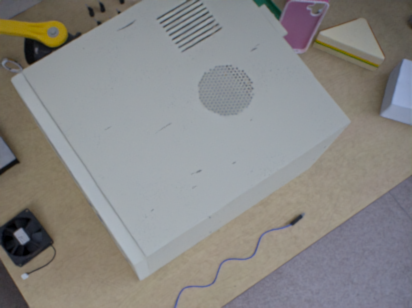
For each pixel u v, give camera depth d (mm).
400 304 1574
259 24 736
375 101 928
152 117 701
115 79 715
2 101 927
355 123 917
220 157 688
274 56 724
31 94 712
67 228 871
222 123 699
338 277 1593
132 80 715
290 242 865
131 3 976
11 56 949
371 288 1585
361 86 935
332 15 970
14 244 847
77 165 687
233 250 862
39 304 840
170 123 699
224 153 689
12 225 868
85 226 871
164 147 691
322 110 704
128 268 854
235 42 729
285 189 888
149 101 707
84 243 864
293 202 882
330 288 1585
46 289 846
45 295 843
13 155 874
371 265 1602
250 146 691
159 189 677
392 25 965
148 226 665
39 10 972
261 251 862
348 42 906
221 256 859
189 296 843
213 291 845
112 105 706
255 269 854
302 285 1587
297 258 1607
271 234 869
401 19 969
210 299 842
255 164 685
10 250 857
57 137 697
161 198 674
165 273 852
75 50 726
